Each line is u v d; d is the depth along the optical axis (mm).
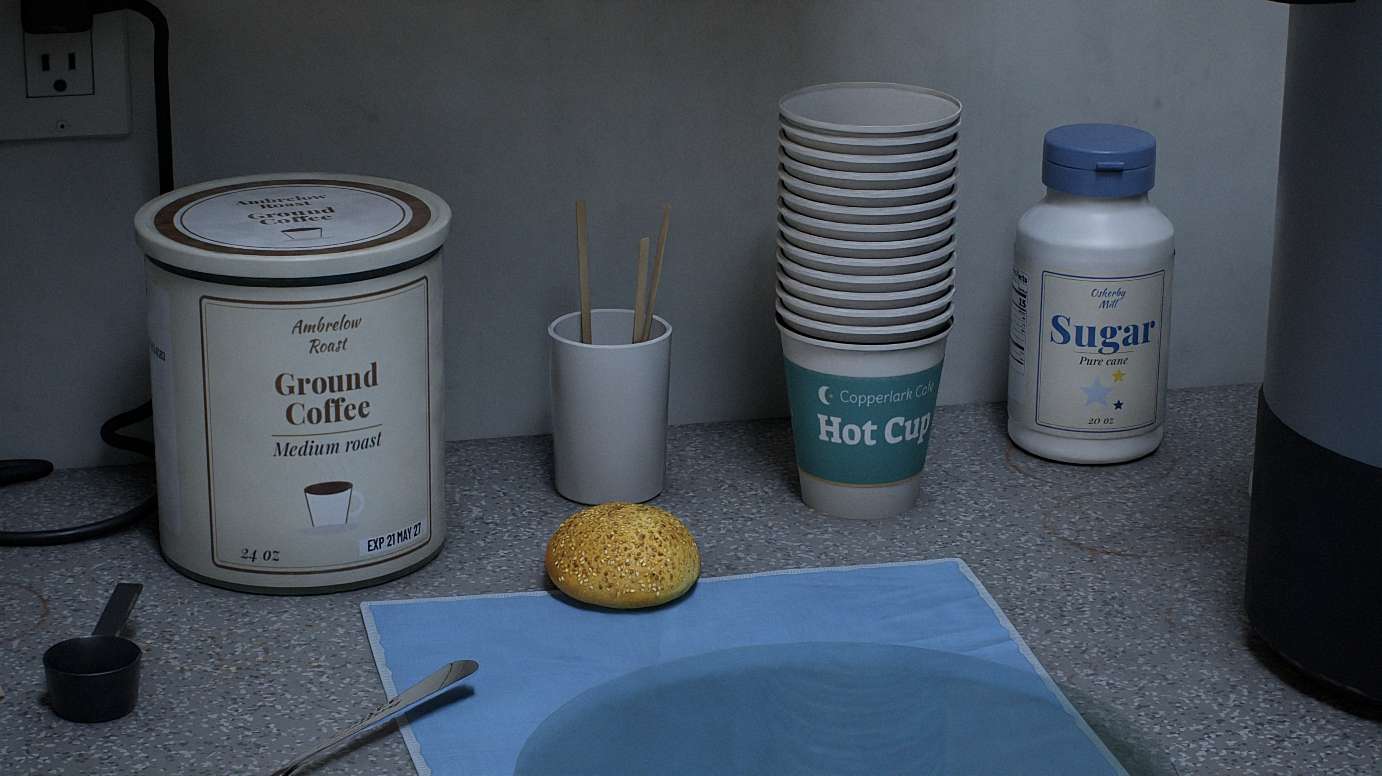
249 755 1319
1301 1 1267
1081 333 1623
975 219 1712
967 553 1535
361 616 1457
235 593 1481
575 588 1457
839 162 1507
